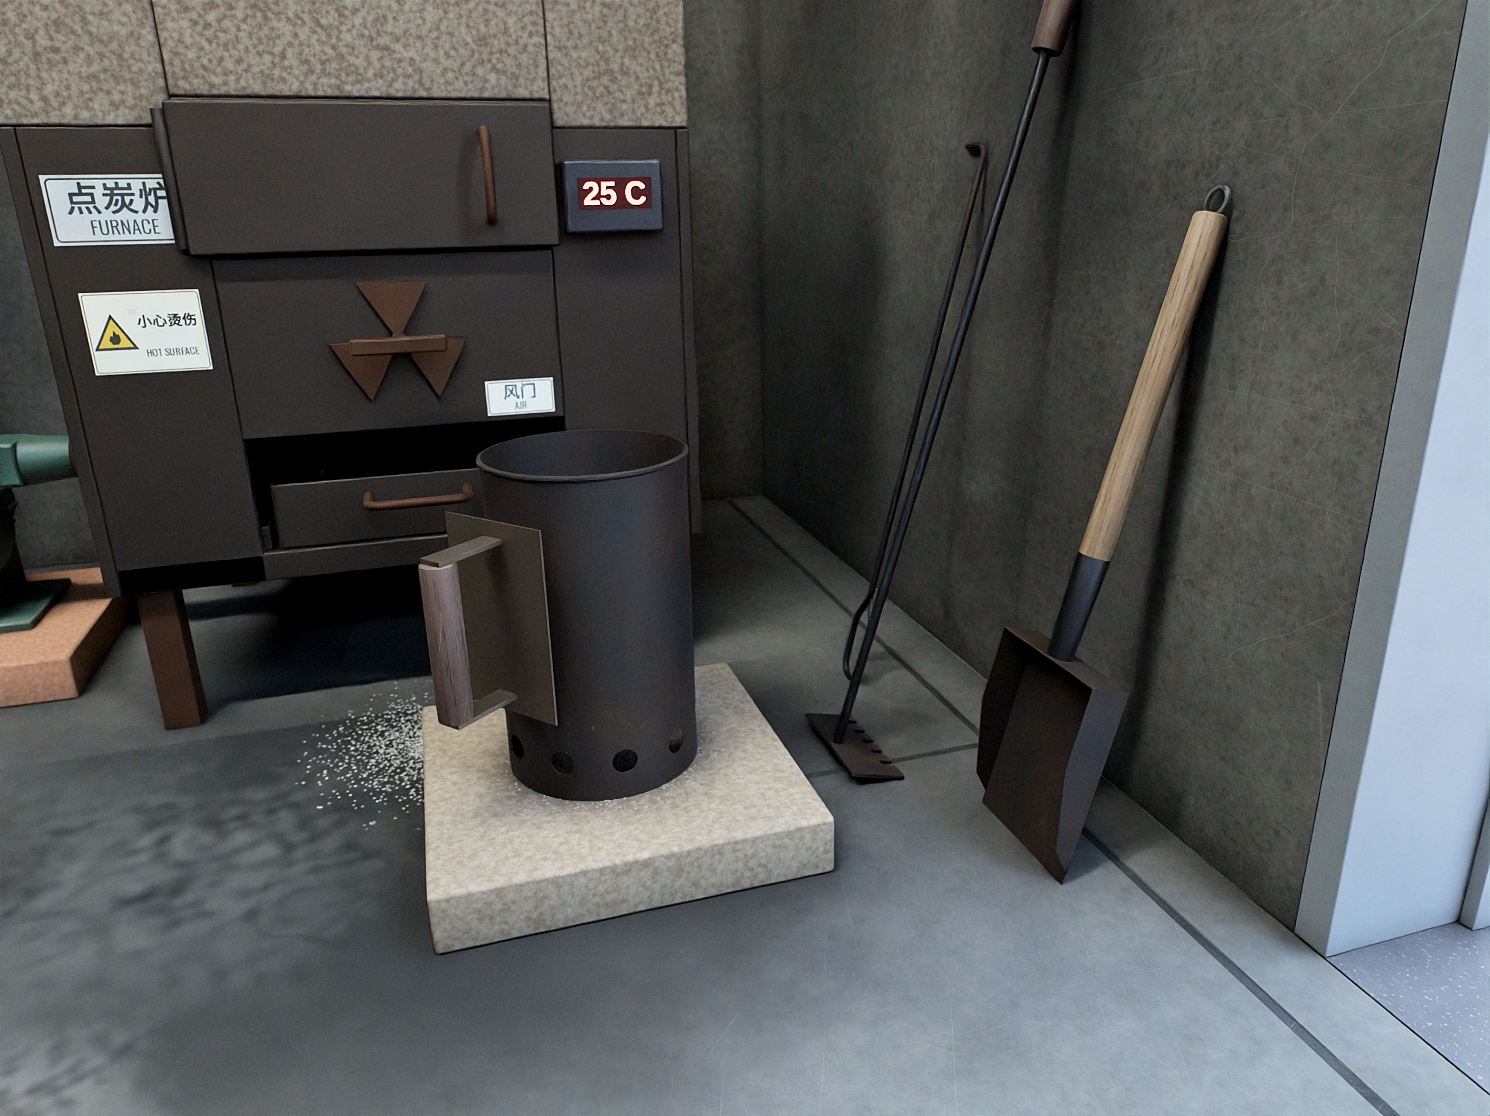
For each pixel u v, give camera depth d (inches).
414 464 55.76
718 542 66.68
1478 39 22.61
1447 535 26.02
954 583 49.15
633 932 31.30
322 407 41.28
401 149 38.91
